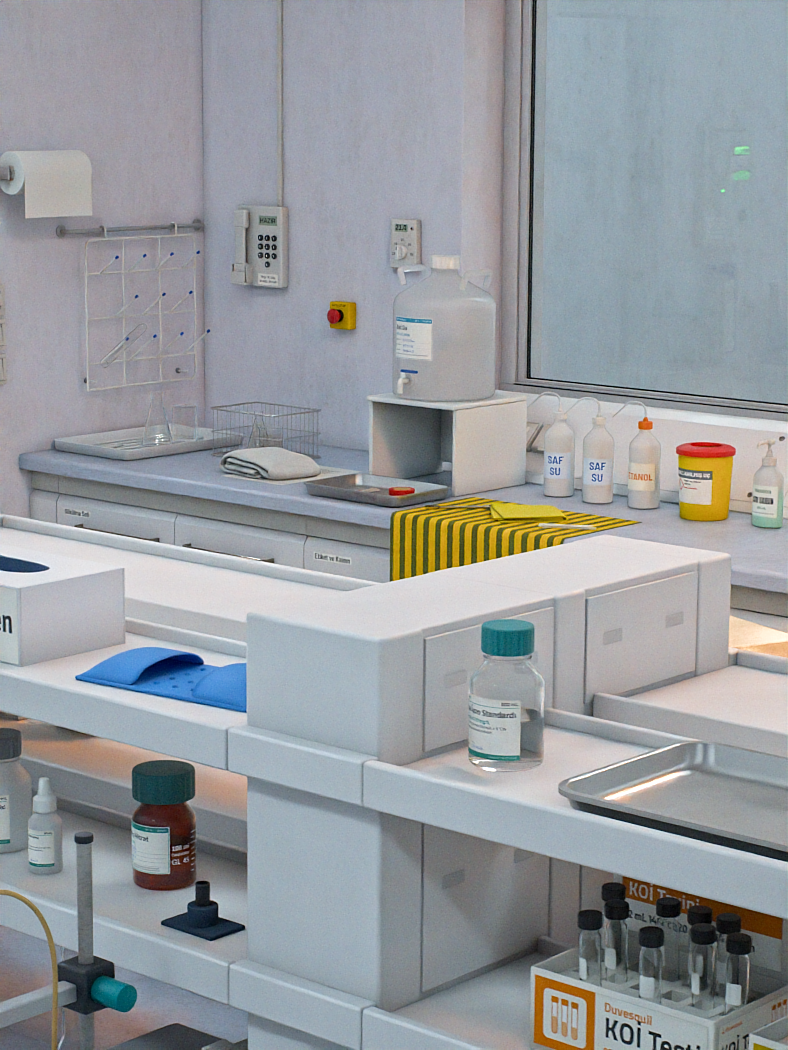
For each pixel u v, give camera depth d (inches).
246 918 80.41
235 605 93.30
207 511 238.71
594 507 223.68
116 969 105.54
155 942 77.00
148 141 262.48
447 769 70.95
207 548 238.92
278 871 73.99
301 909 73.53
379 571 224.08
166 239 266.19
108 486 247.92
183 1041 85.34
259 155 262.96
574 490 233.13
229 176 266.37
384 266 253.08
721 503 216.89
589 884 79.33
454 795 67.75
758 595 197.14
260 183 263.39
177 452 254.36
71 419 259.03
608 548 84.12
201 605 93.26
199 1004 101.57
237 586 96.87
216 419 272.58
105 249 259.74
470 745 71.12
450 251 246.92
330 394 260.50
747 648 164.16
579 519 217.15
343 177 255.29
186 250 268.64
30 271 252.37
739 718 76.96
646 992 67.17
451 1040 69.07
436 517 217.58
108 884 83.75
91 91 255.62
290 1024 73.35
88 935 74.07
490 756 70.50
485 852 74.94
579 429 238.65
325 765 70.96
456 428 227.74
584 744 73.77
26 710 79.79
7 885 82.11
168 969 76.74
